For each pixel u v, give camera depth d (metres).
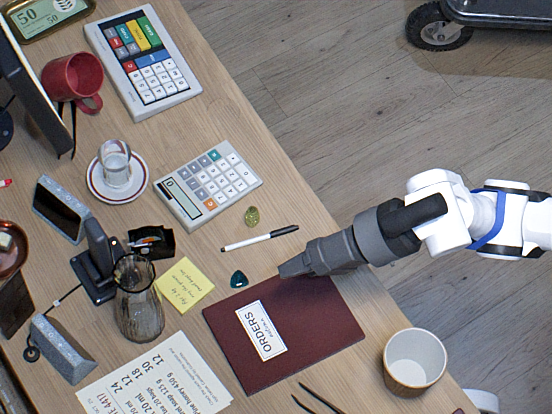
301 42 3.290
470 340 2.882
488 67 3.389
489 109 3.304
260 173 1.998
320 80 3.231
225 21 3.271
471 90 3.328
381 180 3.092
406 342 1.811
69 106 1.982
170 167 1.962
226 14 3.286
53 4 2.090
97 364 1.724
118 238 1.863
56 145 1.767
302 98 3.183
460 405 1.836
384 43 3.354
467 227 1.728
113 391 1.708
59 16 2.078
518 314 2.954
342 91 3.226
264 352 1.794
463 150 3.205
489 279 2.994
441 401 1.833
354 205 3.030
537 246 1.867
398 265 2.958
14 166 1.888
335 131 3.147
